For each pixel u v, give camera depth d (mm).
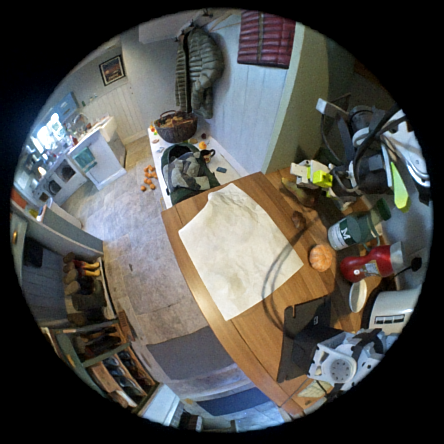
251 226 256
